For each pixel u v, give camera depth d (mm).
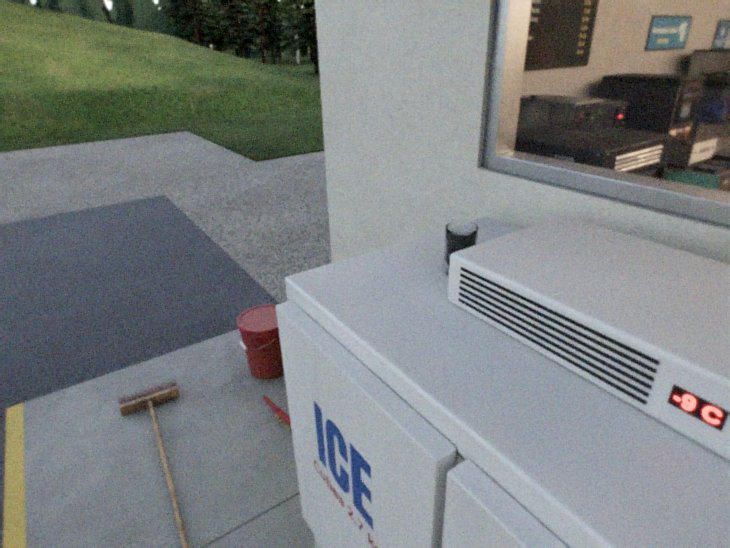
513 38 1415
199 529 1982
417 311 1008
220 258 4534
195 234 5139
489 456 672
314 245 4766
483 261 946
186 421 2560
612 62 3342
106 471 2269
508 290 874
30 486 2201
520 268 913
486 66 1461
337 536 1239
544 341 838
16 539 1962
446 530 740
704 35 3937
